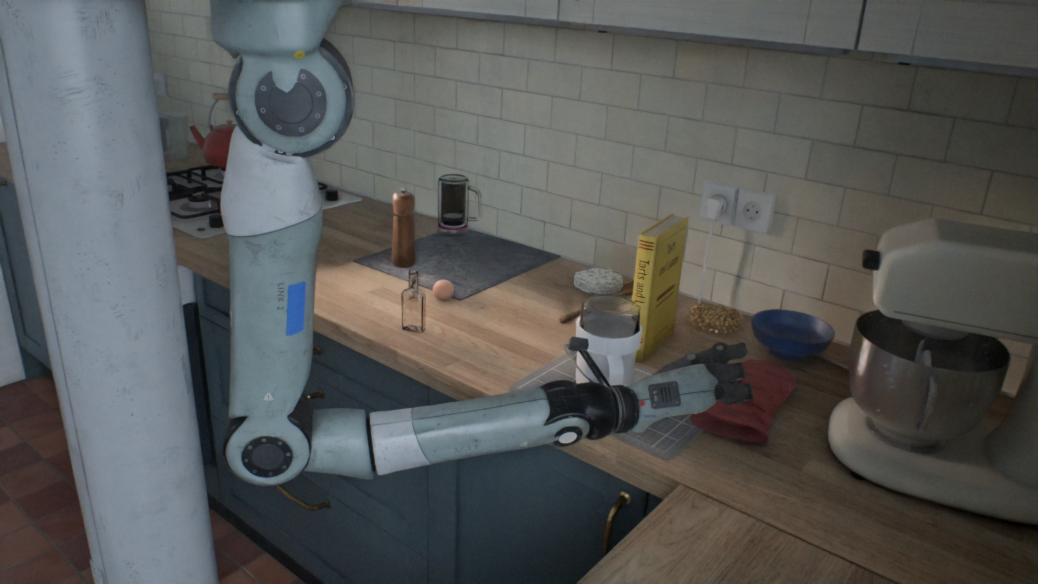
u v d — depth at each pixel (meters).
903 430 1.051
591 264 1.816
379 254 1.812
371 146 2.196
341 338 1.468
